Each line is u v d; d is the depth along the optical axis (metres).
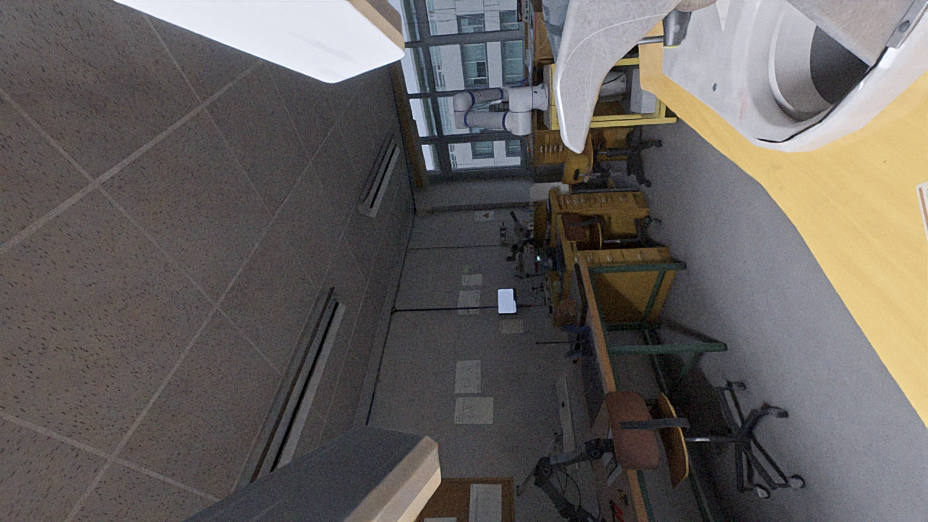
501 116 3.001
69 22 1.151
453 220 4.657
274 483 0.060
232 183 1.751
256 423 1.839
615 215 3.417
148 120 1.364
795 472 1.747
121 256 1.247
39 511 1.031
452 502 2.512
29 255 1.025
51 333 1.063
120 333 1.234
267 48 0.065
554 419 2.865
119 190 1.252
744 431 1.876
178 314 1.441
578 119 0.365
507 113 2.965
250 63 1.919
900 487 1.292
